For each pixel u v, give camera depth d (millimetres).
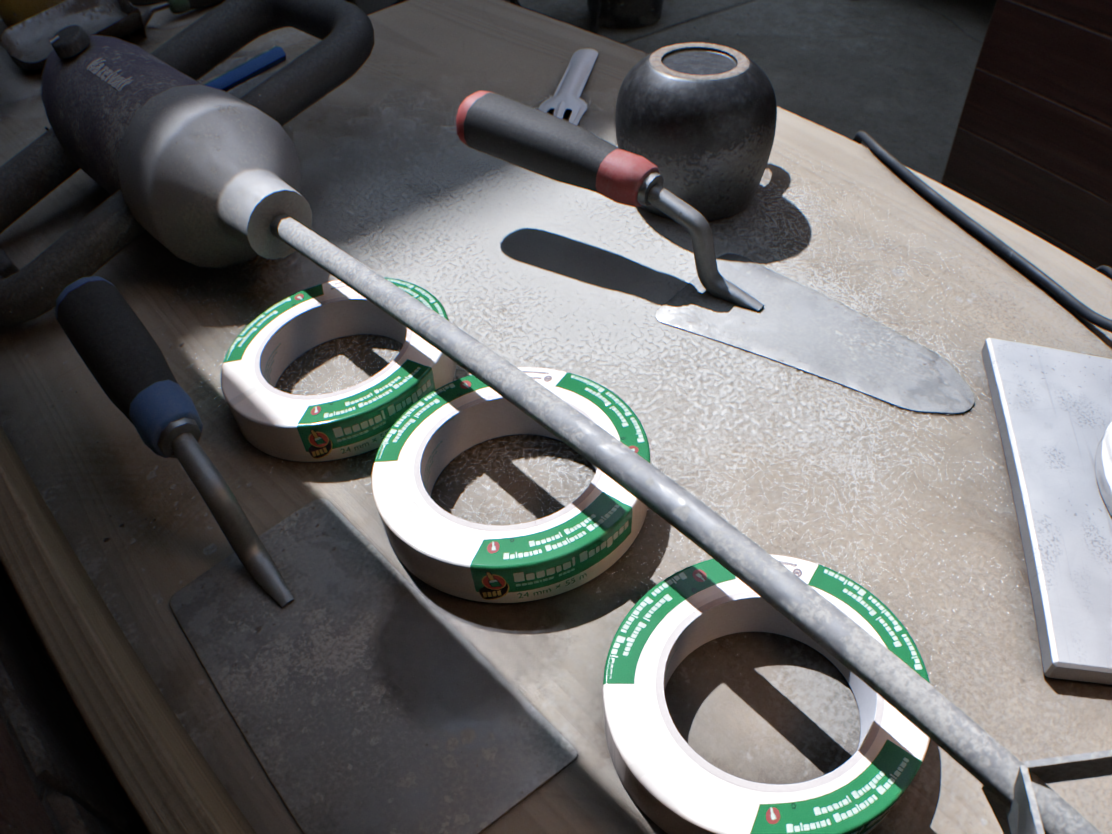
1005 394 395
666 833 311
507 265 461
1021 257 459
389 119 560
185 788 234
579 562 343
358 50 465
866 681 272
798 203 493
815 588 326
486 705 333
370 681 339
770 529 372
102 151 434
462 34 635
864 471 387
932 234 480
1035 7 1228
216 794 279
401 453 361
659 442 395
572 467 389
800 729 329
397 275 461
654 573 361
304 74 454
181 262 484
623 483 310
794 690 336
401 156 530
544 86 578
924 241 476
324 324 425
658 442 395
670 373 416
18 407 428
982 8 2351
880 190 503
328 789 318
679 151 430
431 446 369
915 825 311
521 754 324
